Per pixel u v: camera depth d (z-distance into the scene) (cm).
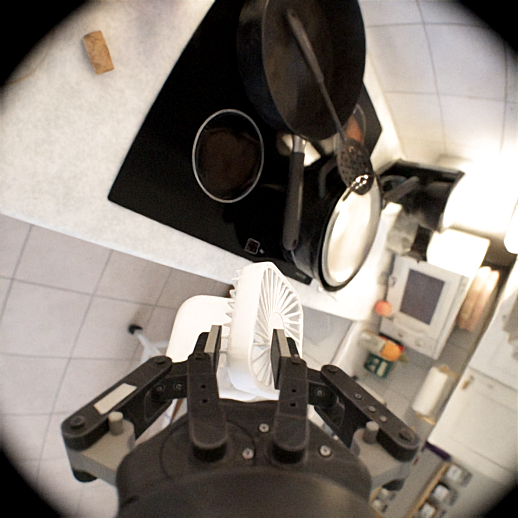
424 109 71.5
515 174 75.9
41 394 119.9
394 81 67.2
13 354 105.8
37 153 27.4
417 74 61.3
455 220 128.5
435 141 82.4
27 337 108.4
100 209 34.7
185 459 8.5
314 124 54.5
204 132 40.8
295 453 8.5
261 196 54.0
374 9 49.7
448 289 114.5
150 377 12.2
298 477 5.8
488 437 110.5
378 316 148.2
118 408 10.1
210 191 45.4
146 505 5.3
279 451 8.6
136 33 29.5
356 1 42.8
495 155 73.4
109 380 146.0
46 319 112.3
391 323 145.8
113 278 129.3
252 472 5.7
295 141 46.4
